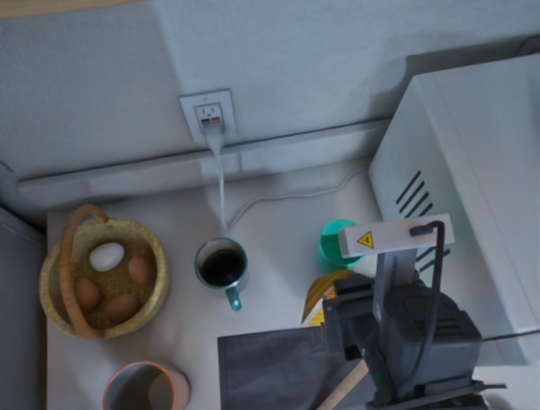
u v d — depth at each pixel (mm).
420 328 292
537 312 419
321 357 666
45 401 737
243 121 645
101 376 657
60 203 730
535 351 407
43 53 454
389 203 689
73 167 672
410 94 543
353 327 412
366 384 652
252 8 453
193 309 695
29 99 513
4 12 117
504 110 507
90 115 563
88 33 441
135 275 670
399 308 321
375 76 607
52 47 449
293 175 786
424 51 577
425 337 250
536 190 468
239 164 725
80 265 711
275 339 676
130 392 579
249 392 647
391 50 562
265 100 607
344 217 755
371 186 778
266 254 729
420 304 324
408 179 597
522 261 438
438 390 299
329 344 434
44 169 661
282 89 591
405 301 328
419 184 565
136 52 478
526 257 440
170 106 578
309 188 776
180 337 678
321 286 589
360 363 619
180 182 744
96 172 677
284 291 705
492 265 437
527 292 426
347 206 763
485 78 525
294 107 638
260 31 485
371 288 429
